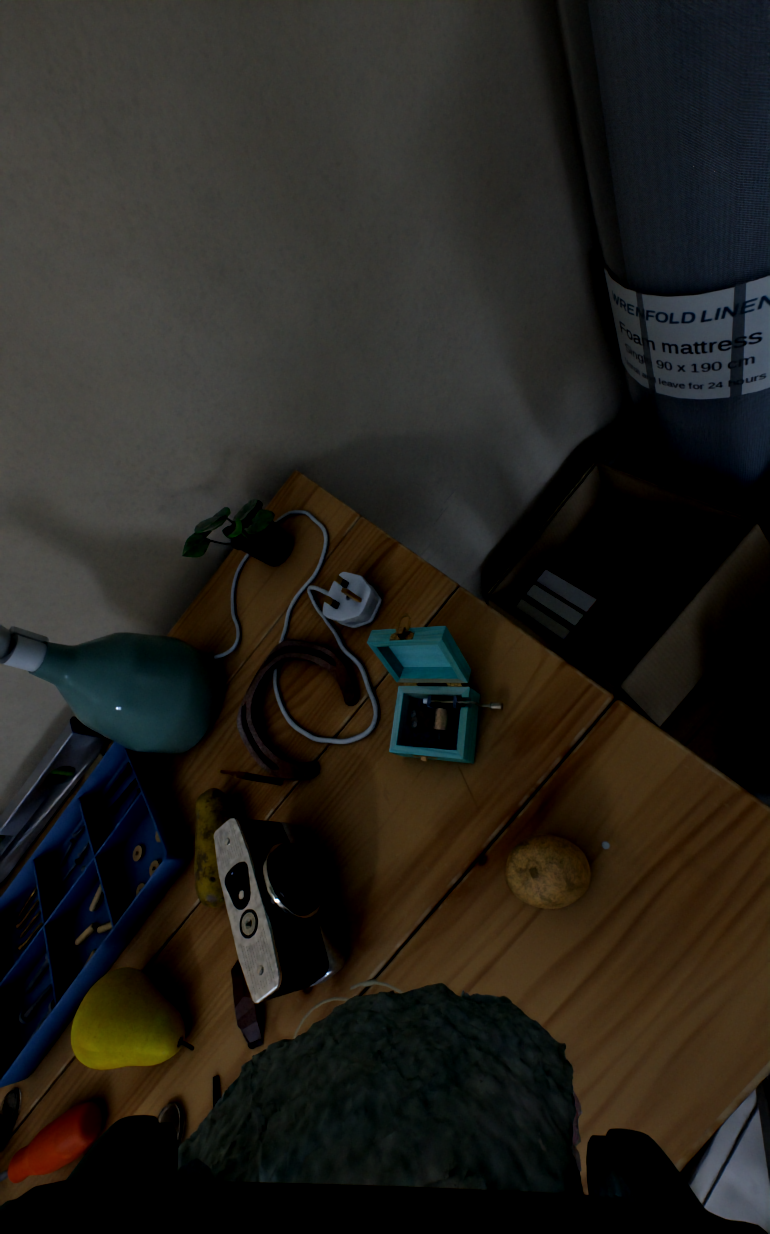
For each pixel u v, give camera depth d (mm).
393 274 621
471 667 408
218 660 591
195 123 447
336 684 479
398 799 399
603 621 1002
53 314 457
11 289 434
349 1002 119
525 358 822
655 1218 68
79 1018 406
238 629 586
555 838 296
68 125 405
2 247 418
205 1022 417
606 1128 264
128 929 486
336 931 375
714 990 261
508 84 584
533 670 379
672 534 991
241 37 437
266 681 533
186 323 521
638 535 1106
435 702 391
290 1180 84
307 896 353
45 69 385
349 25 474
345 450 716
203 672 541
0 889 661
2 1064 499
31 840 652
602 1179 81
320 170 519
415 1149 82
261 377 595
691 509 866
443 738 385
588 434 1033
